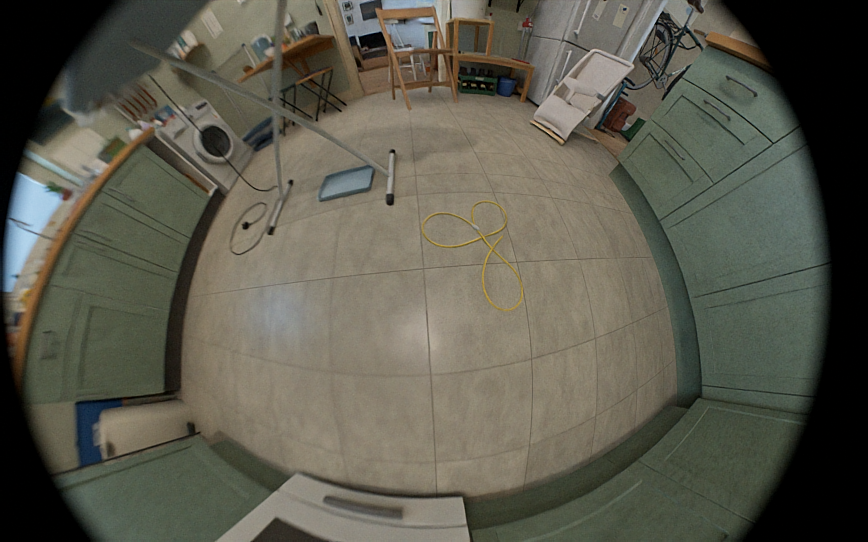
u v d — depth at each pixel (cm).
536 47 48.4
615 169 54.7
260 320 52.6
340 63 78.6
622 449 20.5
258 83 65.0
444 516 20.3
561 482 23.3
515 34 47.2
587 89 34.8
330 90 104.8
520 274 49.3
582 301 44.1
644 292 39.8
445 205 58.7
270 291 55.8
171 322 48.1
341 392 43.6
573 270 47.6
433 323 47.7
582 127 84.7
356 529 15.3
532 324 44.6
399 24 129.0
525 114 86.0
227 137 71.7
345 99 119.4
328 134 40.2
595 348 38.7
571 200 56.5
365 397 42.8
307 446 37.4
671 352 27.5
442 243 54.4
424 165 66.6
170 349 43.5
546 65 54.0
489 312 47.1
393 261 54.0
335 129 92.7
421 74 147.8
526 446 32.9
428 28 139.5
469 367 43.3
